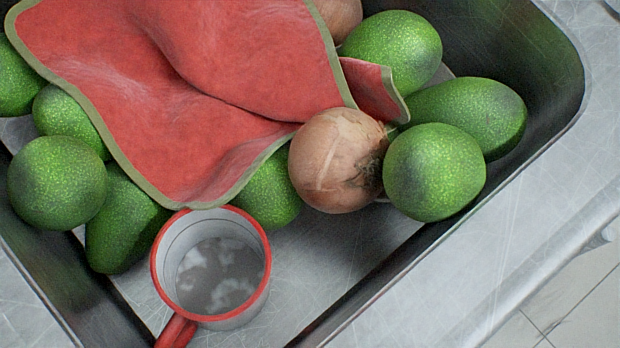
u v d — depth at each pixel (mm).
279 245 556
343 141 436
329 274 551
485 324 373
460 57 542
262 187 470
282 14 520
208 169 506
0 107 509
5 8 562
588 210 397
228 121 509
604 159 409
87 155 447
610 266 1323
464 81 472
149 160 499
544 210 397
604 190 402
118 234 497
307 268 552
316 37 511
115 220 494
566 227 394
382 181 457
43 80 519
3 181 488
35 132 572
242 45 516
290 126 515
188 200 480
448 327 373
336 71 491
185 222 476
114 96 489
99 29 513
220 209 467
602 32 435
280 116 507
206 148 507
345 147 435
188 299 533
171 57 506
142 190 498
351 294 546
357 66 481
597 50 430
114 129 485
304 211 566
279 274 549
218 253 545
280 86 502
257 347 531
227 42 517
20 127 572
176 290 534
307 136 444
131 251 509
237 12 523
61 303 385
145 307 535
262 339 533
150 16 492
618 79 425
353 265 555
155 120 510
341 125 442
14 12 491
